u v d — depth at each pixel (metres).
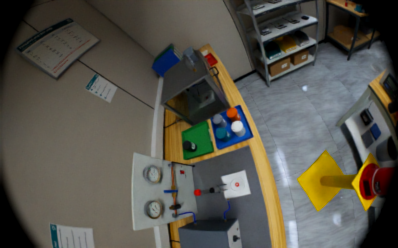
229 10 0.923
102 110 0.564
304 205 0.683
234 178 0.494
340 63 0.776
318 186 0.668
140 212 0.294
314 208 0.592
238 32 1.172
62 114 0.331
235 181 0.497
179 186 0.516
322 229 0.396
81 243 0.151
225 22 1.059
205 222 0.432
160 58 1.072
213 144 0.675
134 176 0.350
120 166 0.543
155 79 1.212
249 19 1.005
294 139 1.054
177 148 0.825
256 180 0.448
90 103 0.500
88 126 0.456
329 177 0.533
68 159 0.305
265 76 1.454
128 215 0.430
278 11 0.837
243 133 0.578
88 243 0.176
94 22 0.579
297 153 0.975
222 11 0.937
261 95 1.533
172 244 0.492
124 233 0.348
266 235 0.295
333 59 0.872
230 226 0.327
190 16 0.975
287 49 0.993
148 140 0.815
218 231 0.302
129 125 0.716
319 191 0.636
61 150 0.286
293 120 1.135
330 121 0.806
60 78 0.333
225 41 1.285
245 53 1.447
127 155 0.615
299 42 0.887
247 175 0.483
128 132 0.688
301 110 1.103
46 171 0.187
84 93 0.474
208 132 0.688
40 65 0.198
